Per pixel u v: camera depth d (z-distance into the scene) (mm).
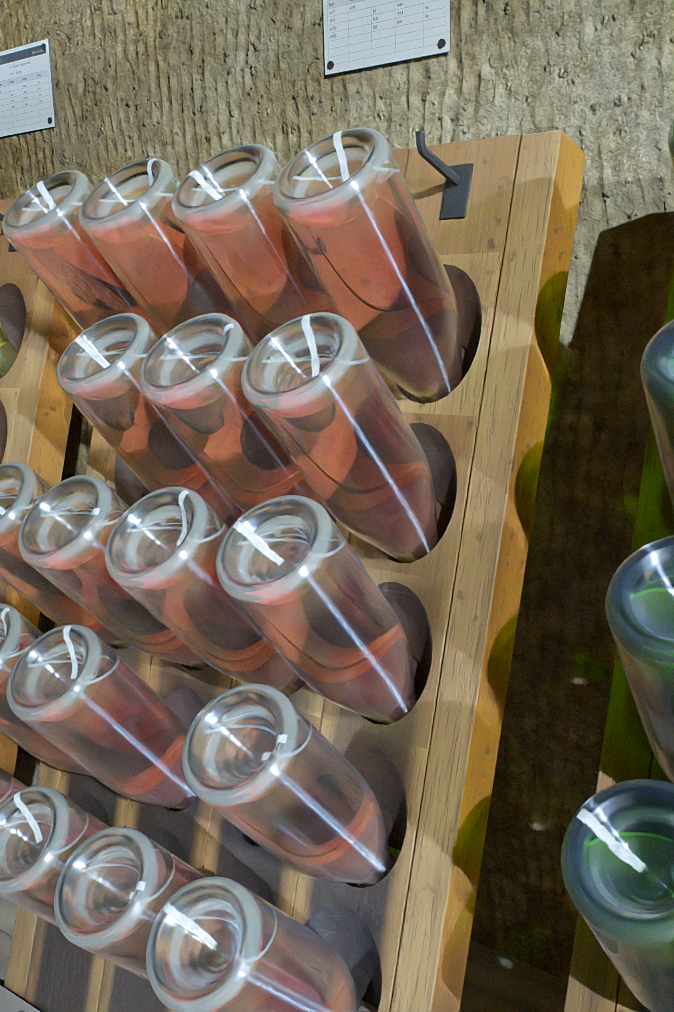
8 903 1213
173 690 950
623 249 884
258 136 1107
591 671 973
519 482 778
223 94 1125
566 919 1042
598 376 918
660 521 693
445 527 843
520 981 1052
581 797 1004
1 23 1333
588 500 944
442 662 786
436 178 835
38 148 1332
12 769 1147
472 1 928
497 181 800
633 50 847
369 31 993
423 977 762
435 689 783
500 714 795
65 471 1423
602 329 908
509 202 792
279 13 1061
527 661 1014
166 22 1157
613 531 934
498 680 786
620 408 910
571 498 954
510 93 921
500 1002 1022
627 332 894
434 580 794
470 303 814
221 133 1137
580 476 945
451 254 818
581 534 954
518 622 1013
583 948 692
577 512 953
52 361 1130
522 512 788
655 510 696
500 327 784
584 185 894
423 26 956
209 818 905
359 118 1025
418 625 813
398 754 796
